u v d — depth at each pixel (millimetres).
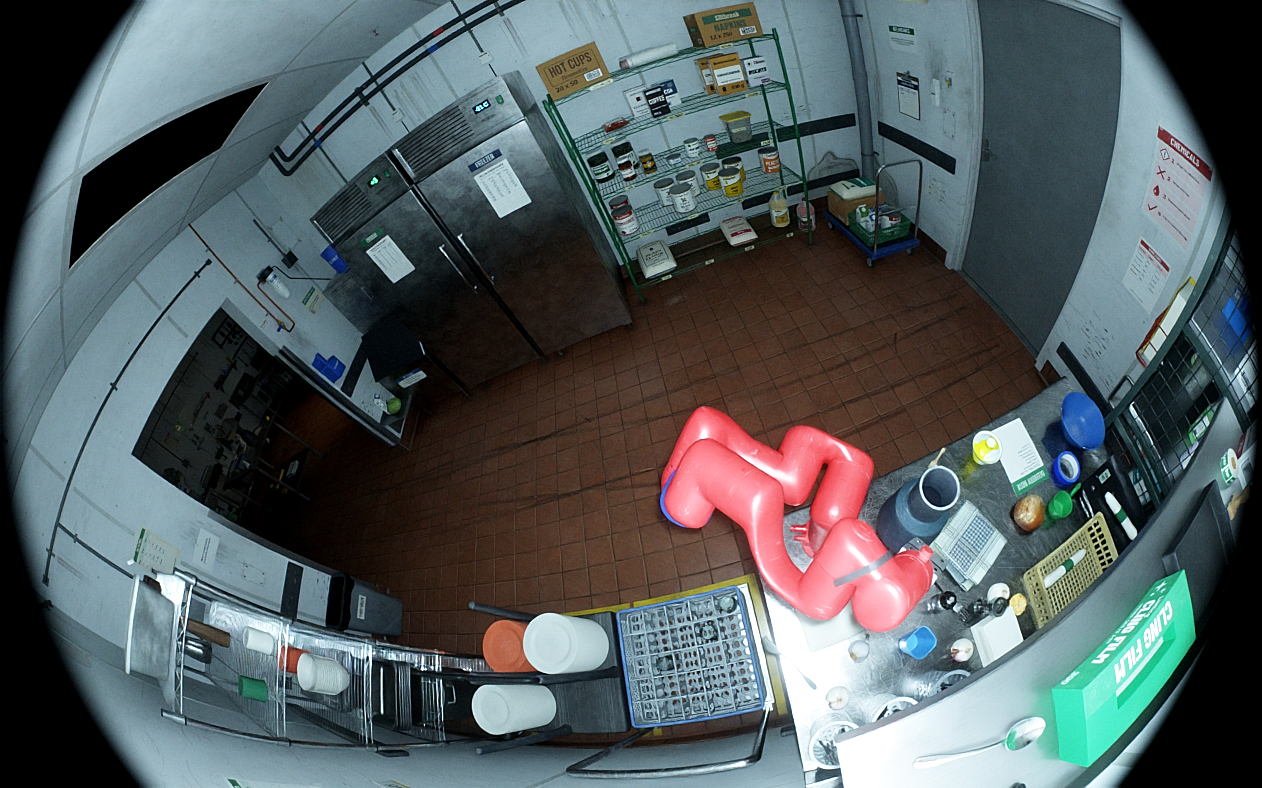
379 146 2091
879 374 1945
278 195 2057
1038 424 694
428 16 1460
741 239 2754
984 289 1882
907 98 1618
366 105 1795
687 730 1267
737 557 1706
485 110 1518
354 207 1731
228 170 1238
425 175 1711
